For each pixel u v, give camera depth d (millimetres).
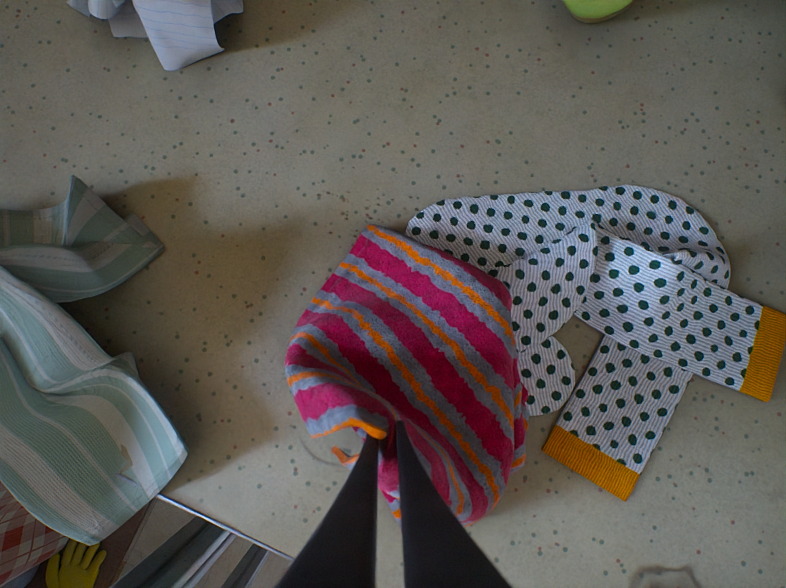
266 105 316
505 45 324
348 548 107
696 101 319
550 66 322
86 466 274
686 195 309
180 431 283
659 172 311
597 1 298
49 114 314
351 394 183
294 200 306
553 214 303
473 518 224
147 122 313
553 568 273
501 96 318
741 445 285
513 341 269
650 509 279
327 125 314
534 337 284
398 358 244
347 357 249
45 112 314
